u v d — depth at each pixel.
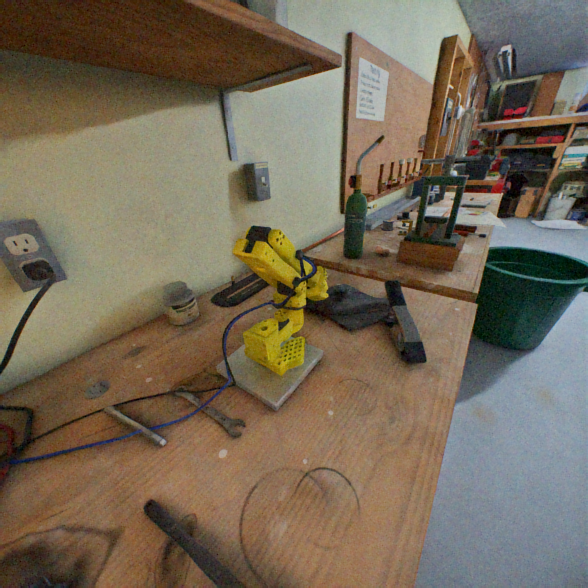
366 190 1.363
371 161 1.317
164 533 0.254
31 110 0.377
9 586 0.228
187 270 0.654
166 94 0.512
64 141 0.413
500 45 2.701
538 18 2.149
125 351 0.508
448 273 0.769
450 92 2.177
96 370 0.465
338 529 0.249
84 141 0.433
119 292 0.539
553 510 0.928
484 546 0.857
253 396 0.393
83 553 0.245
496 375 1.478
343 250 0.933
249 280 0.755
